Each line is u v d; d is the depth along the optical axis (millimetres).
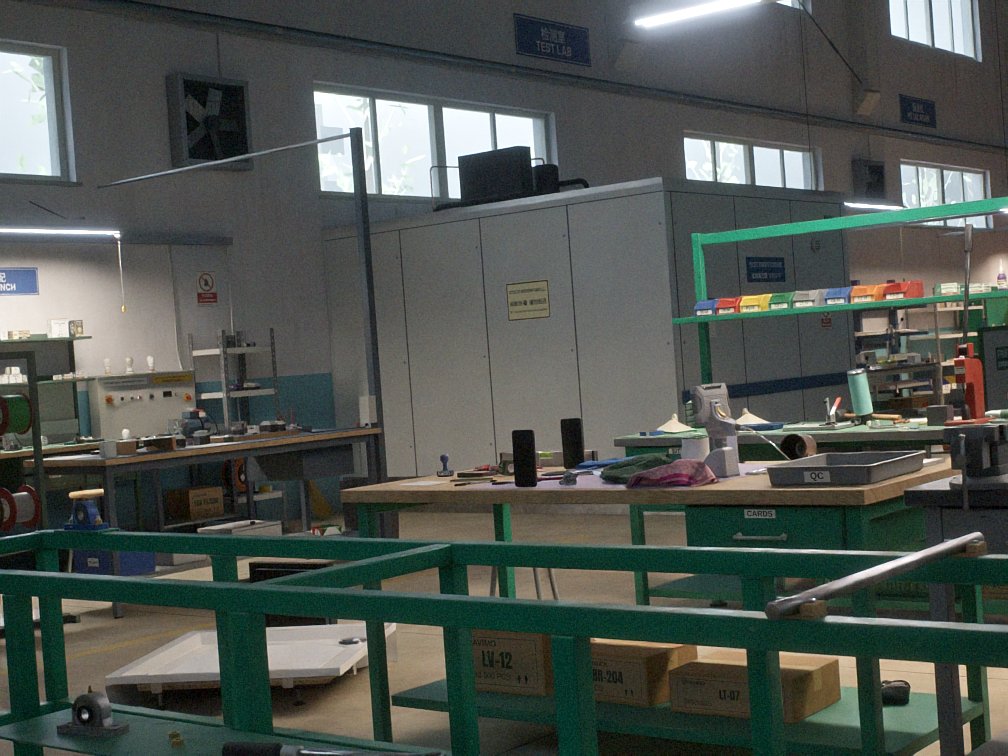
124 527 11090
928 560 2084
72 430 11013
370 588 4826
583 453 4976
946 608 3627
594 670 4631
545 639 4749
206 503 11398
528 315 11812
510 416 11980
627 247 11199
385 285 12744
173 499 11436
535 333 11779
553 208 11604
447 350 12353
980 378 5879
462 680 2793
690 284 11211
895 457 4149
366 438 9582
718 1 6241
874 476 3820
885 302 6322
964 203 6324
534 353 11796
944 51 24261
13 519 7984
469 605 2106
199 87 12201
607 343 11359
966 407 5793
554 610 2013
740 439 6229
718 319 6827
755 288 11955
